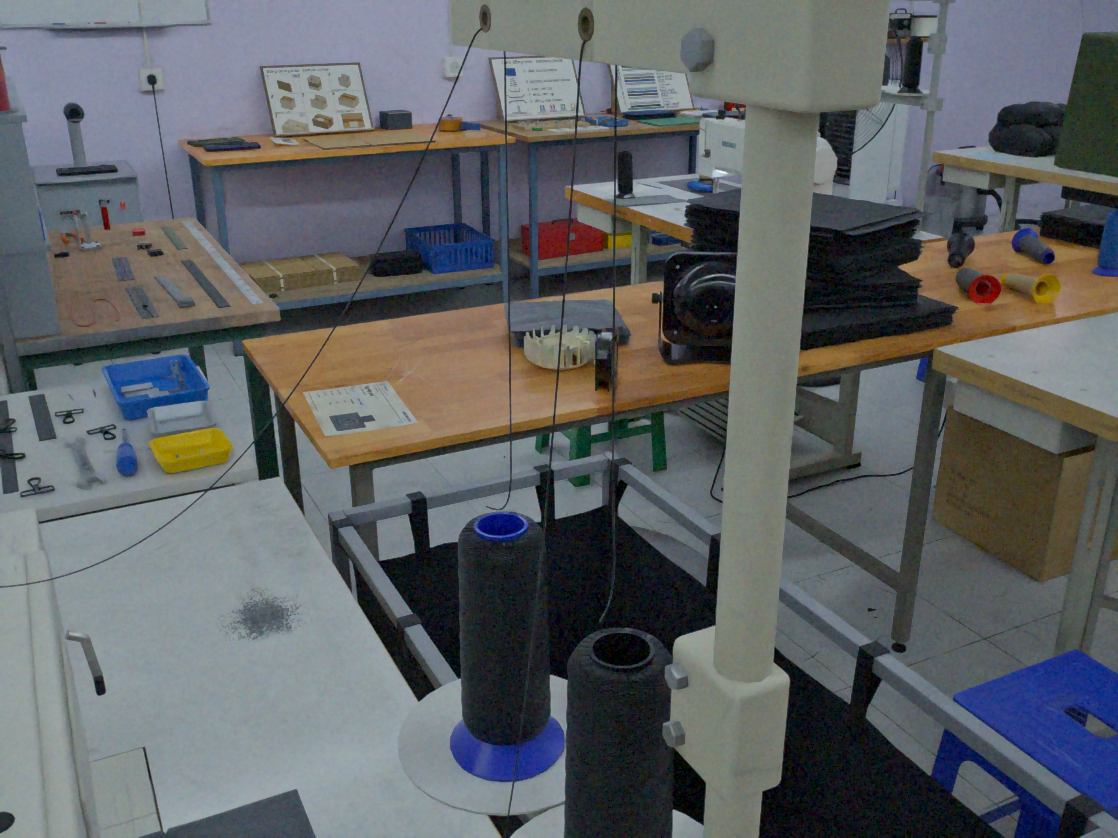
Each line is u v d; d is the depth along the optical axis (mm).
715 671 376
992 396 1958
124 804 912
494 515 585
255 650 1125
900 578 2365
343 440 1641
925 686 1094
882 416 3733
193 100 4537
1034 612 2570
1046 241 2866
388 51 4835
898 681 1113
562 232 4984
